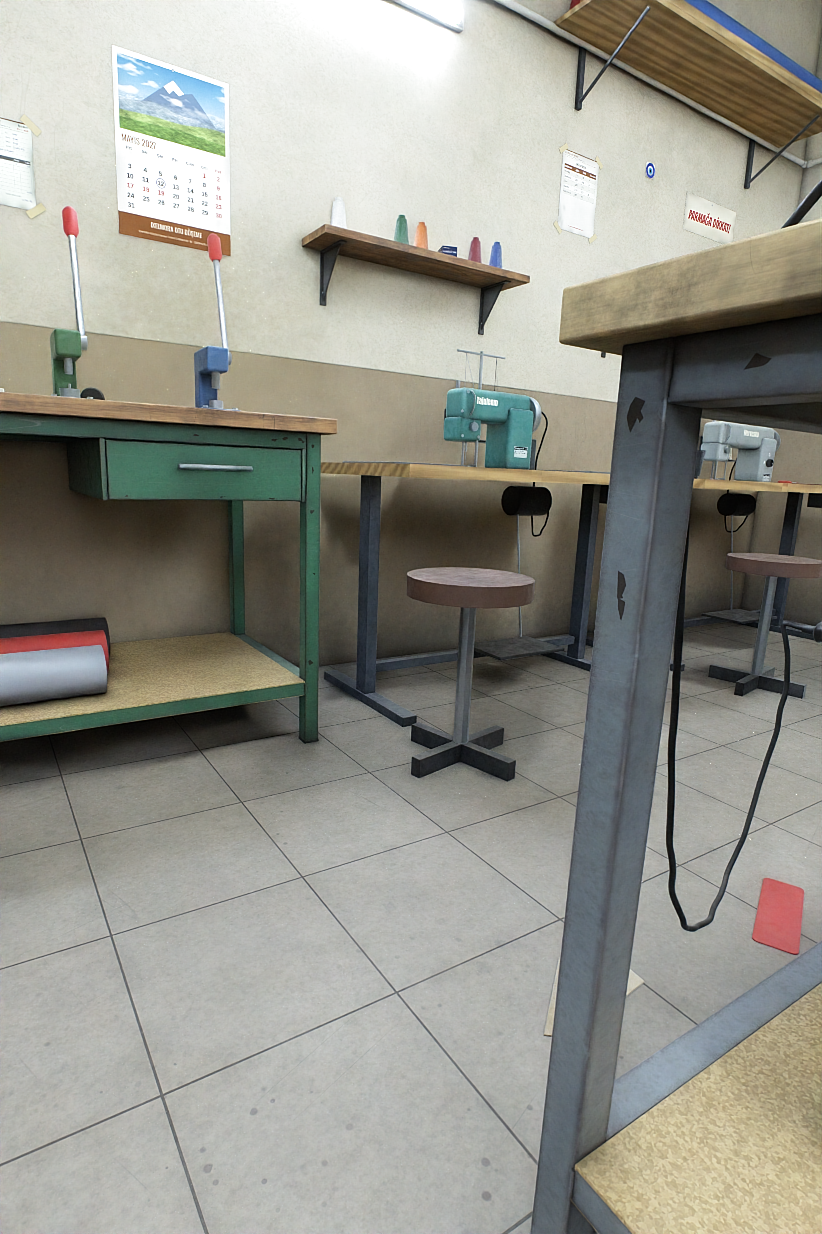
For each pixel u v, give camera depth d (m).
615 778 0.484
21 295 1.832
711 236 3.272
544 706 2.229
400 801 1.545
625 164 2.890
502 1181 0.713
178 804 1.489
